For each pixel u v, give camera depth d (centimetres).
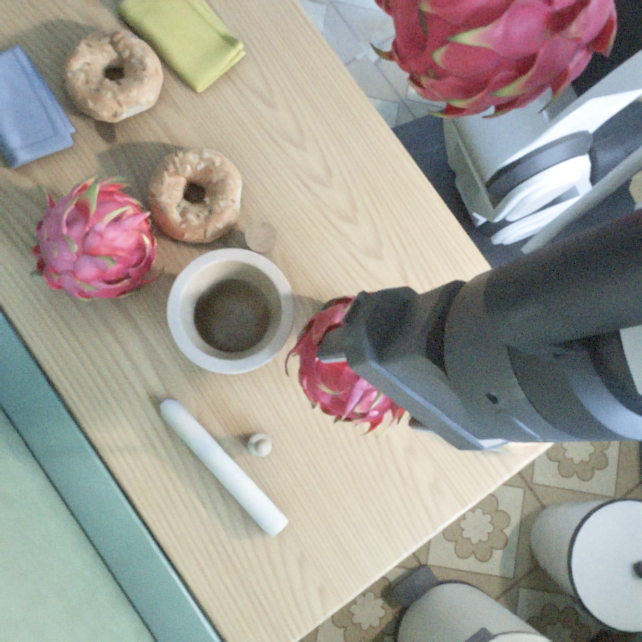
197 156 55.8
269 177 59.0
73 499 53.2
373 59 149.0
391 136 60.8
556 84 26.5
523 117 74.5
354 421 44.3
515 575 135.8
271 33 61.0
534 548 134.1
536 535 133.4
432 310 31.1
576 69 25.5
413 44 26.4
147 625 52.5
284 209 58.7
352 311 35.5
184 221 54.7
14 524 42.1
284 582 54.1
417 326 31.3
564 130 73.6
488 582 135.0
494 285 22.3
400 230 59.6
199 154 55.8
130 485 53.9
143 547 53.3
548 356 23.0
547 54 23.5
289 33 61.2
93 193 45.8
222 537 54.1
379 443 56.6
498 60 23.9
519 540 137.0
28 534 43.1
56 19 58.9
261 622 53.4
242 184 58.6
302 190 59.1
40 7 58.9
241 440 55.4
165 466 54.4
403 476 56.4
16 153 55.6
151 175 57.8
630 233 17.3
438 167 128.7
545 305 20.2
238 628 53.2
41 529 45.6
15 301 55.0
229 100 59.6
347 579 54.7
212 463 53.0
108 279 49.4
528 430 26.6
